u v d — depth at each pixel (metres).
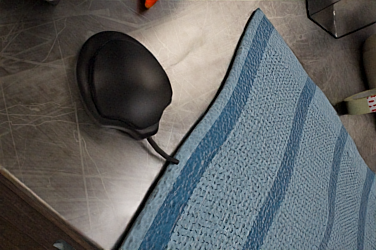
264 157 0.221
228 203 0.188
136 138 0.152
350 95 0.362
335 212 0.275
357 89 0.382
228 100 0.204
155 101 0.149
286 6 0.295
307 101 0.276
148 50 0.163
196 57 0.198
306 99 0.276
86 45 0.141
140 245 0.142
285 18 0.288
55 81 0.136
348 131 0.338
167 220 0.155
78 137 0.138
